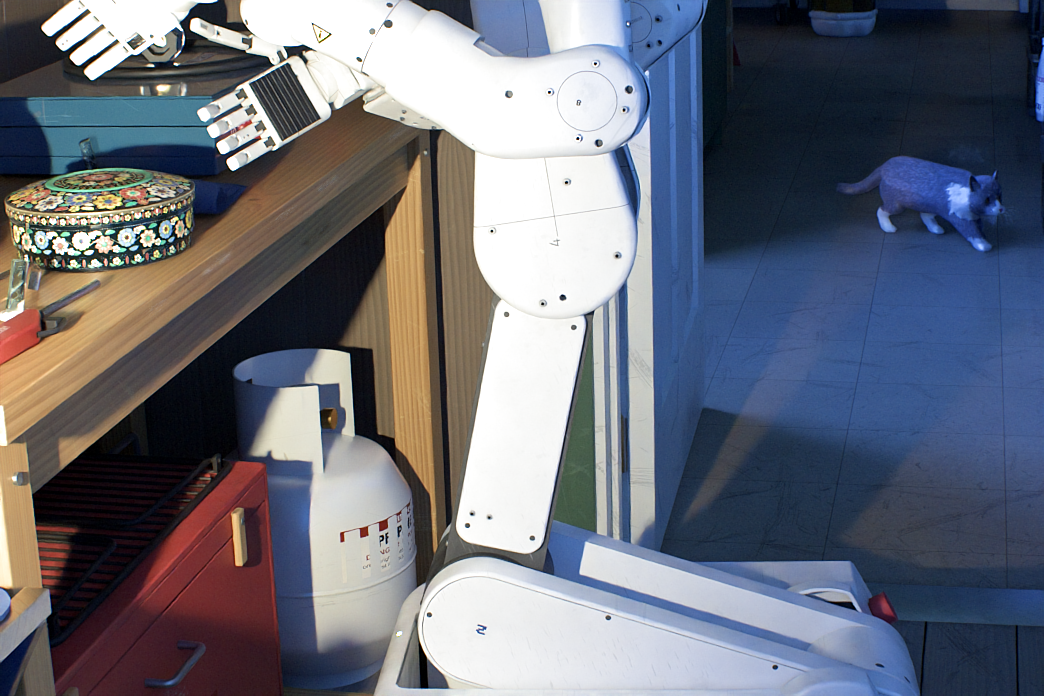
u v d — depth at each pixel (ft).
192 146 8.145
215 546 7.944
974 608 10.486
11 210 6.879
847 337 15.249
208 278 6.971
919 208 17.929
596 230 6.522
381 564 9.679
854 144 22.168
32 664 5.866
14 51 9.903
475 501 7.000
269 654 8.612
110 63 6.429
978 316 15.682
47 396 5.749
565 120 5.645
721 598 7.446
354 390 10.723
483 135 5.682
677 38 7.326
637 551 7.476
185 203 6.961
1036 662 9.881
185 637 7.655
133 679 7.167
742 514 11.913
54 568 7.431
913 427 13.270
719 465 12.711
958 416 13.449
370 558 9.623
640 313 10.744
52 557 7.520
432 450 10.338
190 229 7.047
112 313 6.323
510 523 7.014
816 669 6.927
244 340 10.772
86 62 8.838
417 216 10.001
